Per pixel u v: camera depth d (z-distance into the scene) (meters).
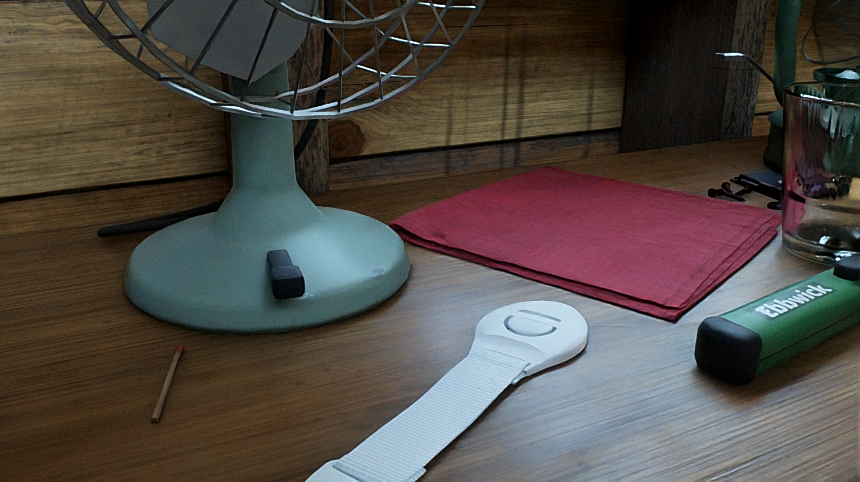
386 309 0.378
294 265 0.343
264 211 0.384
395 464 0.258
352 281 0.368
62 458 0.263
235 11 0.319
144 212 0.663
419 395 0.305
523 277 0.418
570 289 0.401
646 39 0.818
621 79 0.858
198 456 0.266
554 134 0.841
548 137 0.848
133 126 0.637
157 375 0.316
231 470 0.259
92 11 0.595
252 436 0.278
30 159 0.608
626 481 0.256
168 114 0.647
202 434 0.278
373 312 0.375
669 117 0.806
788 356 0.325
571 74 0.825
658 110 0.819
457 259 0.441
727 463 0.265
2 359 0.326
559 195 0.545
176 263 0.373
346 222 0.420
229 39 0.320
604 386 0.313
